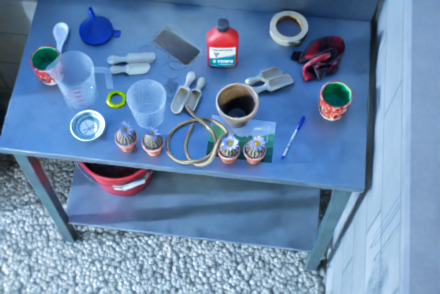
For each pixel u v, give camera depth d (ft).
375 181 6.201
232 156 6.253
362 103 6.637
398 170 5.298
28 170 7.078
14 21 7.904
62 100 6.707
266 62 6.842
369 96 7.052
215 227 8.589
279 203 8.703
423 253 4.607
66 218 8.551
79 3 7.171
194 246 9.095
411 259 4.592
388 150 5.769
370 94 7.003
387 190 5.629
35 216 9.303
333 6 6.866
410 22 5.362
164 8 7.127
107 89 6.748
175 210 8.689
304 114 6.600
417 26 5.339
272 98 6.676
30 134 6.563
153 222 8.629
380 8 6.886
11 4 7.616
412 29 5.329
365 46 6.898
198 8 7.119
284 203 8.702
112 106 6.645
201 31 7.004
